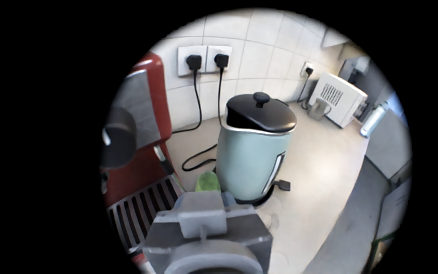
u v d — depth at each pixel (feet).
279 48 1.423
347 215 4.586
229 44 1.033
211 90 1.342
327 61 2.330
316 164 1.508
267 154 0.615
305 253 0.850
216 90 1.386
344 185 1.397
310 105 2.797
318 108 2.172
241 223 0.336
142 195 0.769
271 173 0.730
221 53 1.041
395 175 6.365
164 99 0.224
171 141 1.253
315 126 2.139
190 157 1.160
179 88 1.069
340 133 2.269
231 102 0.593
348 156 1.822
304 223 1.013
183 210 0.256
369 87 4.176
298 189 1.223
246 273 0.240
